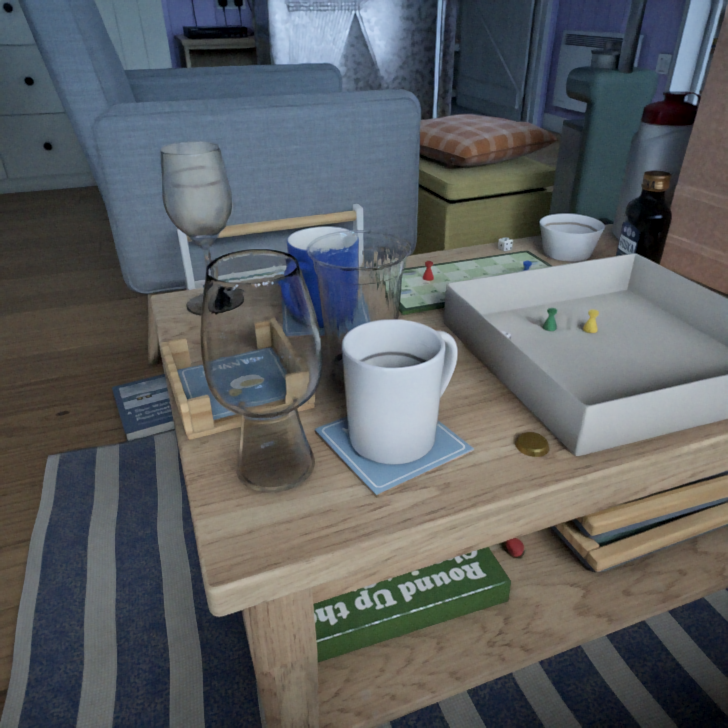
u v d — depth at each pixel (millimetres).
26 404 1389
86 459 1210
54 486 1145
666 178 745
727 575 779
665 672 828
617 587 764
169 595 939
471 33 4470
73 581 961
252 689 812
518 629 715
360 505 469
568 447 522
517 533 565
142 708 794
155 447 1239
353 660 684
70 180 2907
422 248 1876
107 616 909
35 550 1015
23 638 879
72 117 1200
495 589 726
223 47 2886
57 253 2192
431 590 717
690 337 683
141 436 1274
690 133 852
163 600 932
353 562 441
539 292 749
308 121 1305
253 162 1310
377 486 481
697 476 629
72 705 797
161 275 1367
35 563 992
